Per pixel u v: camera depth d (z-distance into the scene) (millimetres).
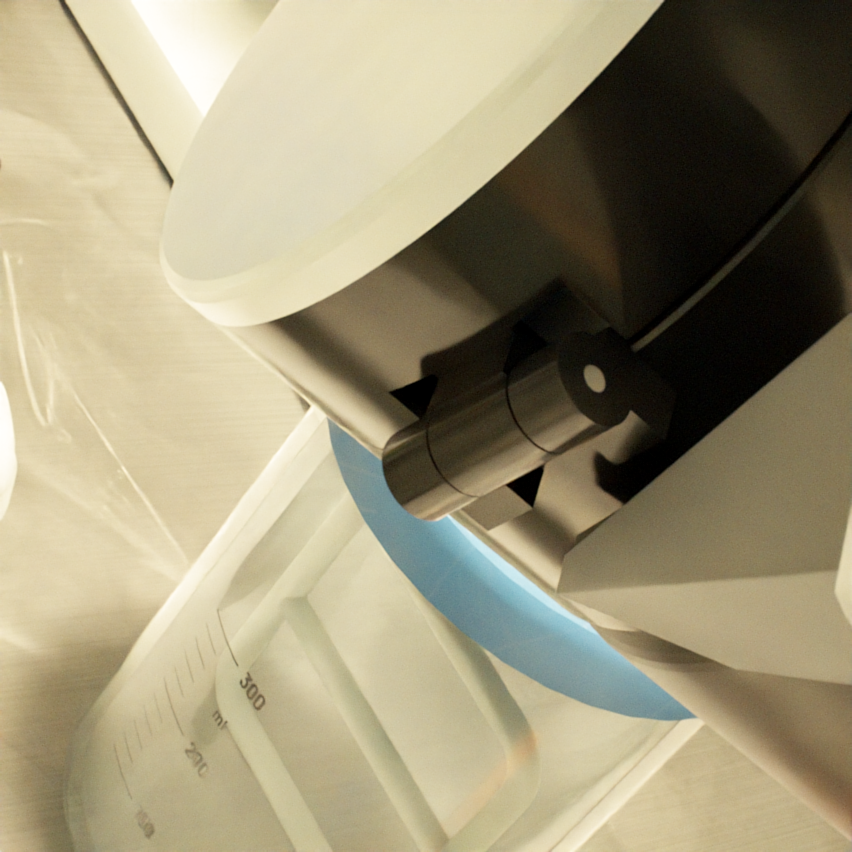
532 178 158
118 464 520
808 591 133
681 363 166
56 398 523
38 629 473
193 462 534
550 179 158
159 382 546
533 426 161
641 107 157
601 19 154
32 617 474
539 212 159
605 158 158
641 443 165
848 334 135
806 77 159
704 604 152
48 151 583
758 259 162
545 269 162
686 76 157
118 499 512
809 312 164
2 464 350
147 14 609
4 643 465
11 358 524
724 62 157
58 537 494
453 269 163
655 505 158
